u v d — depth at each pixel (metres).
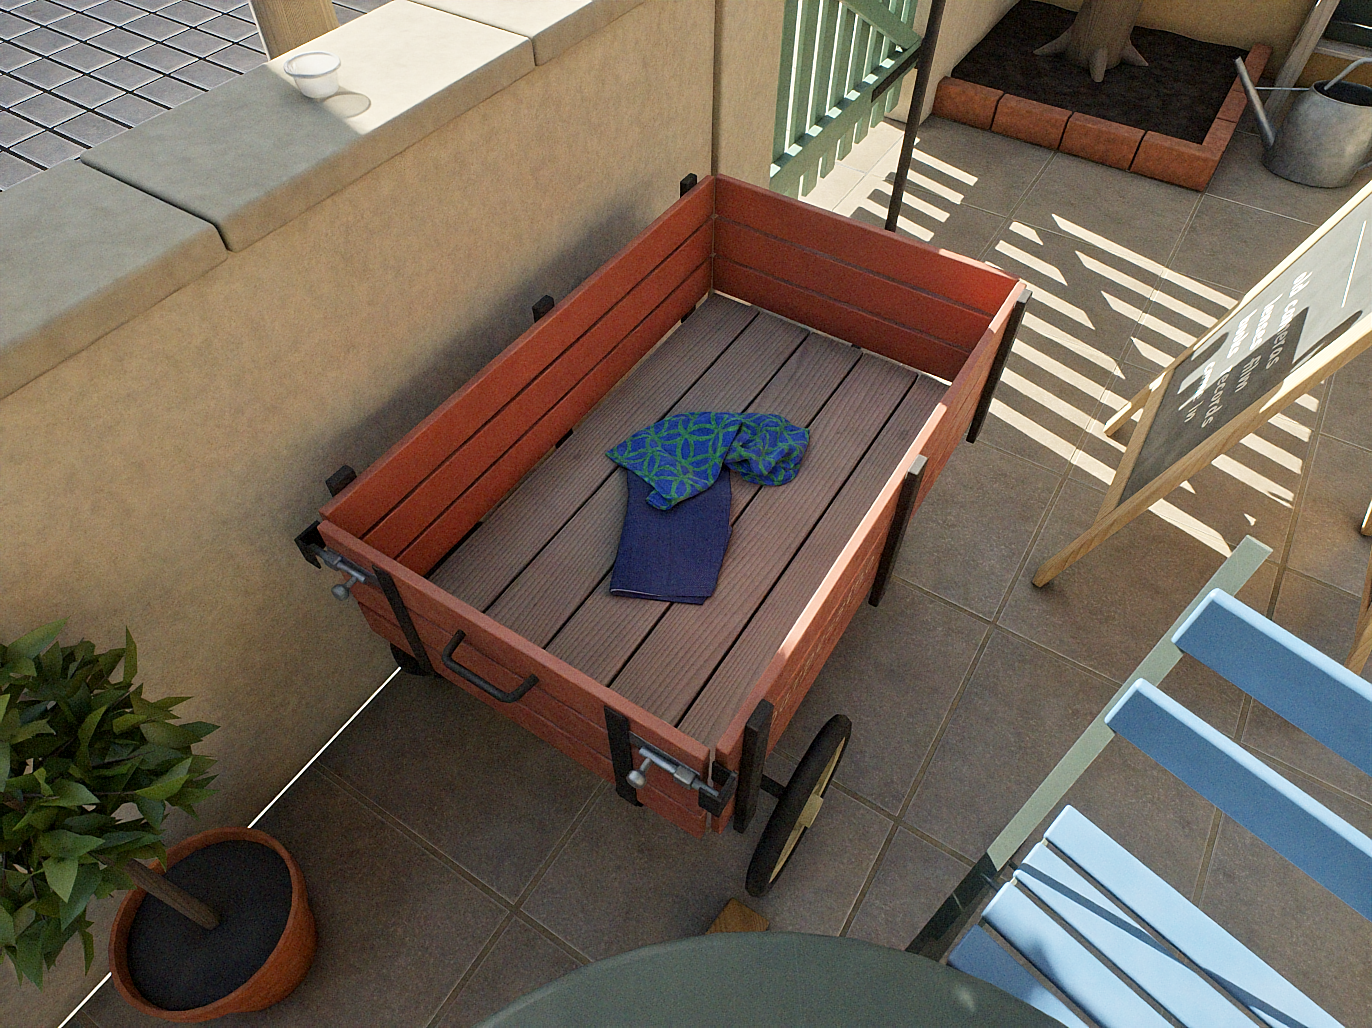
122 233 0.903
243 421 1.084
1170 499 1.895
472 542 1.362
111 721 0.926
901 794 1.485
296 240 1.038
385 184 1.116
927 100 2.840
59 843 0.766
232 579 1.180
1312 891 1.391
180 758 0.843
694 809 1.004
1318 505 1.888
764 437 1.447
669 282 1.589
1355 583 1.761
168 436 1.003
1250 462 1.964
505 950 1.330
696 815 1.019
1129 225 2.540
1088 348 2.203
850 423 1.529
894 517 1.185
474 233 1.297
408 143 1.088
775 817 1.187
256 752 1.377
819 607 0.999
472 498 1.339
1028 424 2.034
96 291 0.845
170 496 1.040
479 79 1.143
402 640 1.201
